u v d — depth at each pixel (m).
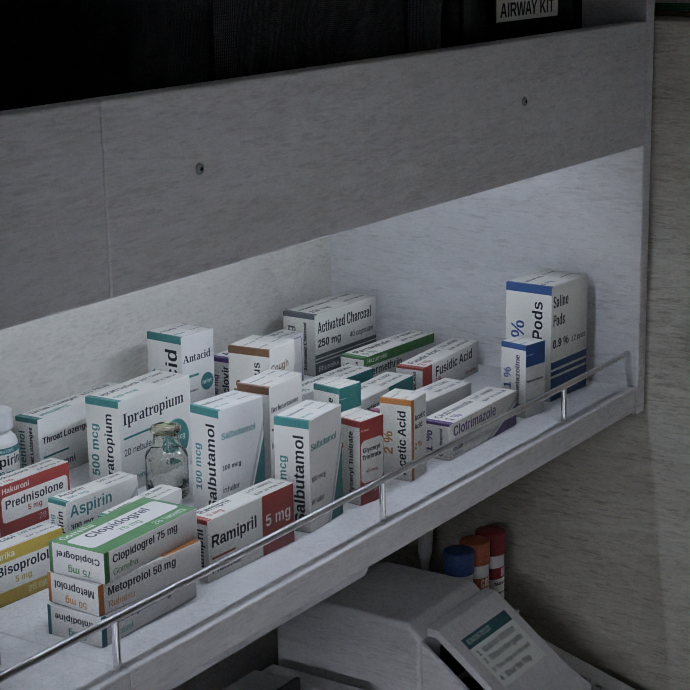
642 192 1.662
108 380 1.601
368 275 1.866
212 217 1.096
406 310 1.848
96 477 1.426
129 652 1.113
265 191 1.141
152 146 1.038
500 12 1.500
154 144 1.039
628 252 1.684
